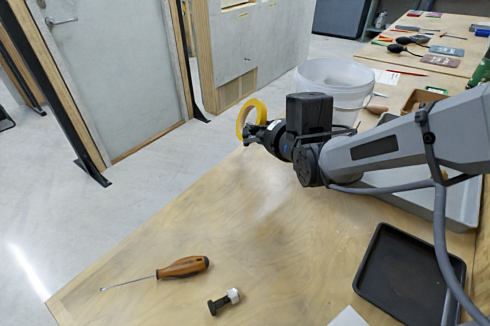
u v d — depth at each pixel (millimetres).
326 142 303
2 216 1679
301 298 434
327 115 356
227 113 2635
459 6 3751
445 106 142
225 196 612
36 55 1399
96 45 1647
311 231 534
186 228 545
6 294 1301
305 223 549
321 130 370
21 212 1701
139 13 1784
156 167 2019
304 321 408
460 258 460
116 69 1811
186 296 440
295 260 486
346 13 4255
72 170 2010
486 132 122
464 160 134
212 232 536
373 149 206
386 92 1008
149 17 1852
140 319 414
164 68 2126
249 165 695
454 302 413
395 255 487
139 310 425
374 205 583
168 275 448
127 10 1713
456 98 138
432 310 414
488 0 3548
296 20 3069
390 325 402
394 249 496
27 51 1362
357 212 569
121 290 450
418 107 909
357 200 595
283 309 422
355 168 239
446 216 509
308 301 431
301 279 459
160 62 2073
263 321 409
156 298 439
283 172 671
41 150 2213
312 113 351
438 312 412
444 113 141
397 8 4198
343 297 434
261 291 444
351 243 511
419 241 490
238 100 2790
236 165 696
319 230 535
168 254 500
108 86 1814
